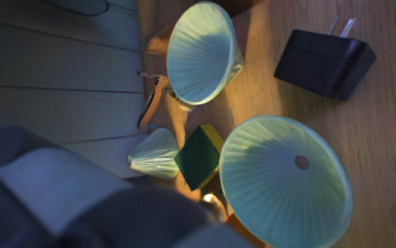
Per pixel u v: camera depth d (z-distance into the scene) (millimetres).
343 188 131
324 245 142
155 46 377
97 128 412
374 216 187
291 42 162
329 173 154
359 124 190
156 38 344
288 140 195
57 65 374
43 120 353
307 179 208
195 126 362
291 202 197
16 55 338
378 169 182
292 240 164
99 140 413
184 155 337
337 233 136
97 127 412
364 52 138
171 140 403
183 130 389
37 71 354
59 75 375
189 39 265
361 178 191
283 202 200
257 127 186
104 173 55
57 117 367
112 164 426
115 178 55
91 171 54
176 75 271
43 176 50
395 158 174
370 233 190
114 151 431
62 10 389
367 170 188
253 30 265
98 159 408
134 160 376
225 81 203
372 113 183
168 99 420
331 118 206
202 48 274
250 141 203
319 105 213
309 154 189
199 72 280
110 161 424
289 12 230
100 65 427
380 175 182
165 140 402
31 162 56
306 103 222
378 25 177
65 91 379
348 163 198
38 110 349
